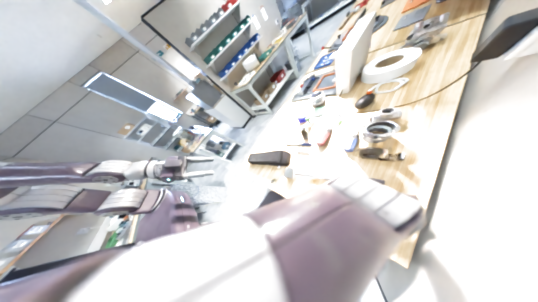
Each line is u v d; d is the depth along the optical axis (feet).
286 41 6.385
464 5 1.359
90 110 7.935
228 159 7.753
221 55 5.877
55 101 6.986
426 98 1.080
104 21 3.721
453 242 0.572
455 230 0.588
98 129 8.434
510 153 0.517
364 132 1.048
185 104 11.641
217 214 5.544
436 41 1.263
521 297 0.338
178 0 4.273
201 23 4.934
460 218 0.591
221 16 4.869
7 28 3.845
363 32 1.188
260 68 5.763
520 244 0.382
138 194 1.350
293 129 1.880
